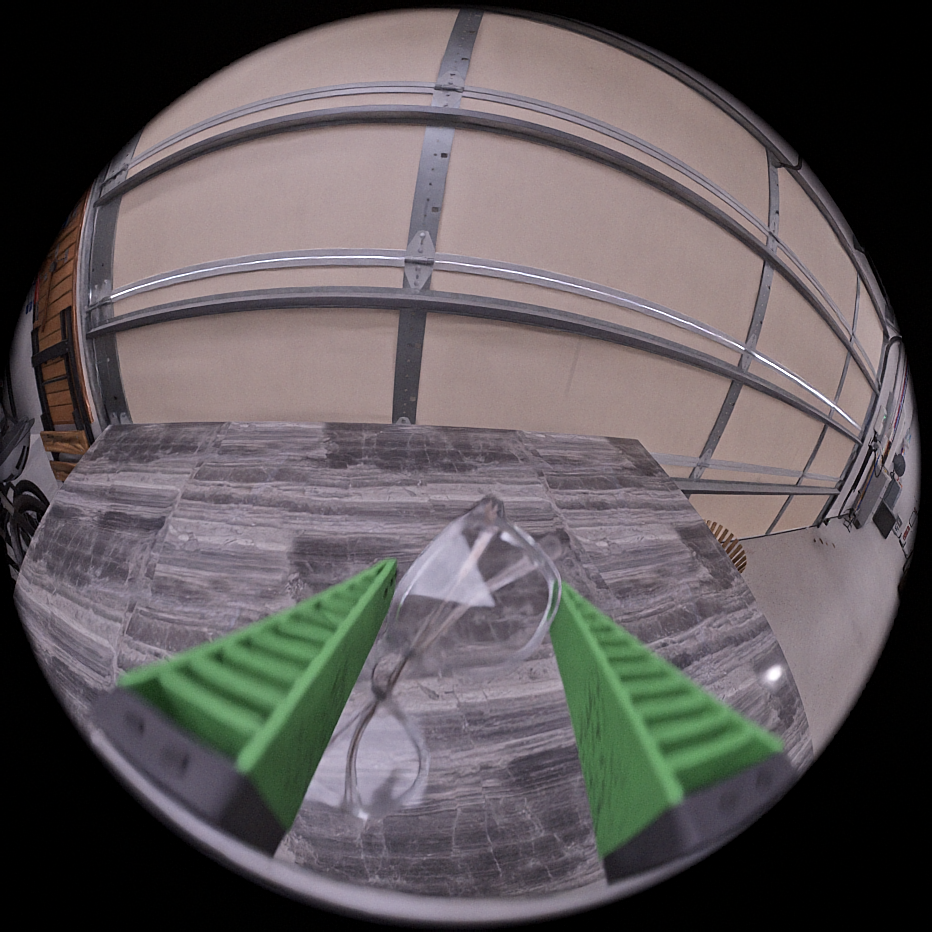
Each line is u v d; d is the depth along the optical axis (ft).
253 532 1.671
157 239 1.907
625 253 2.626
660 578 1.785
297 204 2.143
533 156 2.069
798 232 2.041
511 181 2.225
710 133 1.527
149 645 0.970
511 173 2.177
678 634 1.464
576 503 2.258
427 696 1.169
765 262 2.454
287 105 1.431
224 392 3.063
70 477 1.523
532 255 2.648
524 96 1.629
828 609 3.905
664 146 1.832
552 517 2.118
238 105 1.222
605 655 0.235
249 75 0.936
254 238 2.243
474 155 2.061
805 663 3.006
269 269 2.452
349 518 1.883
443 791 0.844
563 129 1.870
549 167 2.134
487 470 2.419
